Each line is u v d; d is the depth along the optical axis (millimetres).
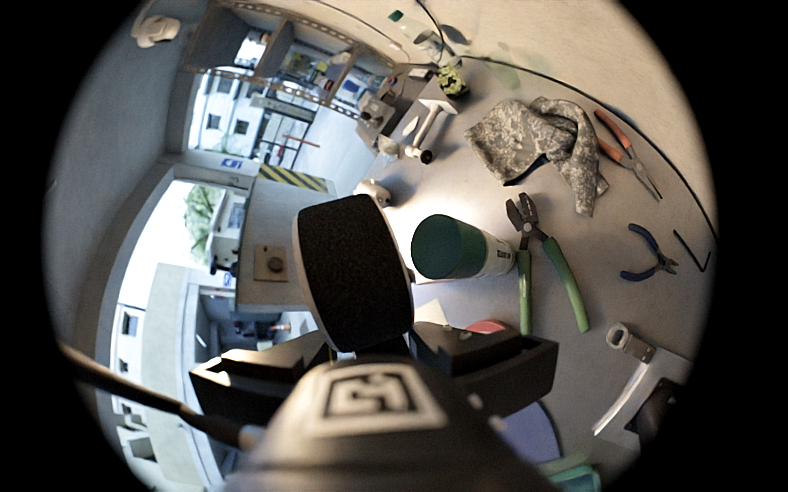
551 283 197
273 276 1367
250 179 2036
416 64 632
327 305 95
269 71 779
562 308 176
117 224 579
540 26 85
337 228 107
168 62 488
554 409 129
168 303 2365
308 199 2341
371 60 947
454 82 304
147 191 950
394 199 490
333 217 112
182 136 1323
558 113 167
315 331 126
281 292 1344
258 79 590
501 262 198
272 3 291
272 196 2000
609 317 114
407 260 429
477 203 310
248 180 2033
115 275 474
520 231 245
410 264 420
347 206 120
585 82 111
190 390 1662
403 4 215
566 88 154
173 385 1449
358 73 1447
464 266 144
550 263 202
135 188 837
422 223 168
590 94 121
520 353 58
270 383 51
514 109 224
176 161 1357
